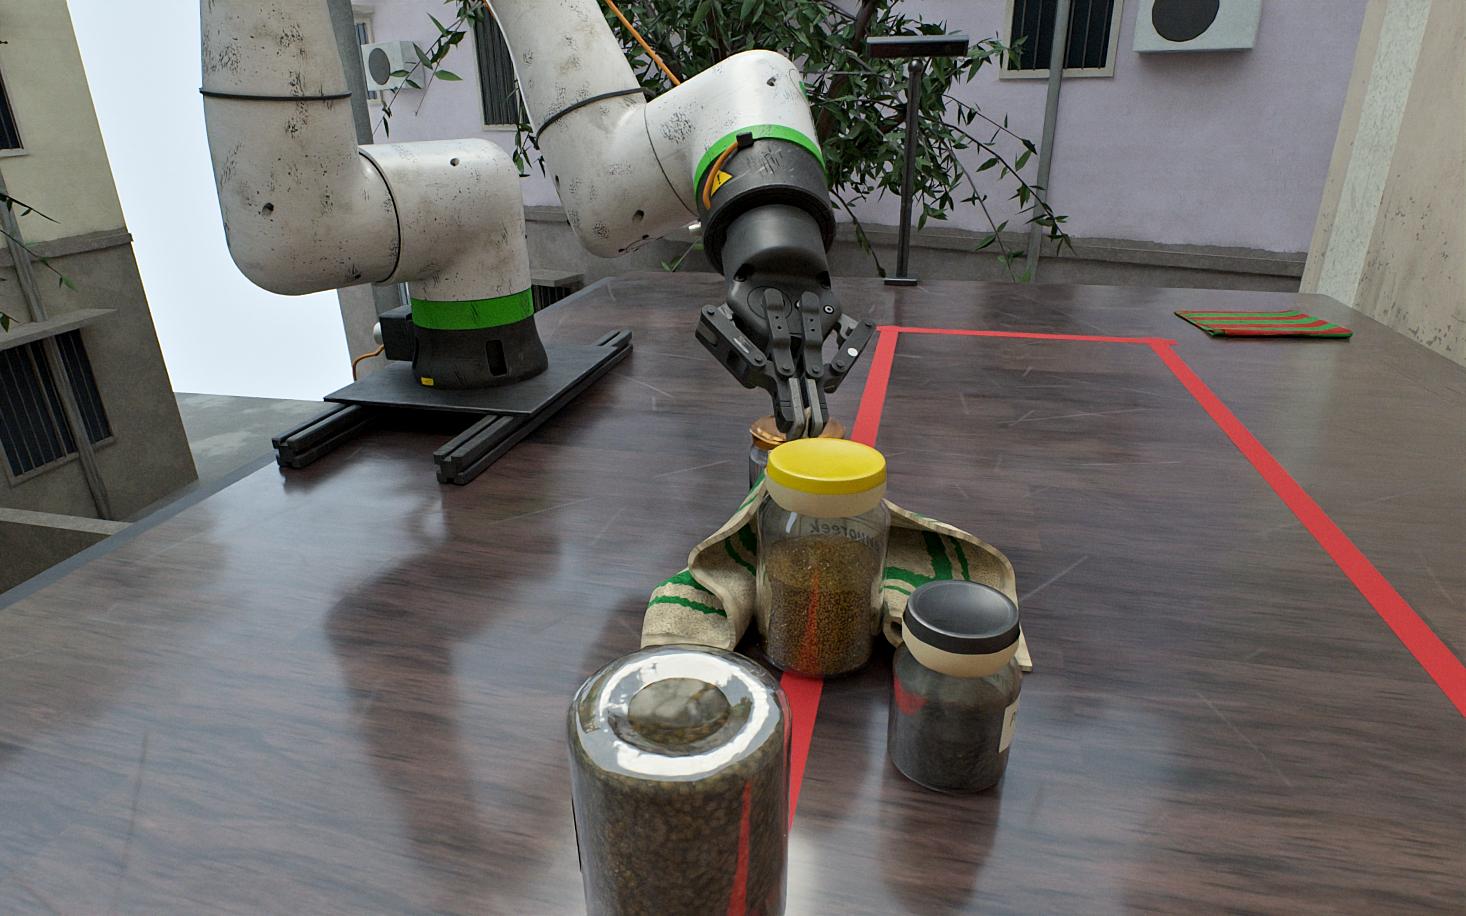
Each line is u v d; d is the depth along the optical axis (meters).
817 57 4.396
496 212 0.857
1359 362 1.045
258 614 0.569
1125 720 0.450
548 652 0.523
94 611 0.576
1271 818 0.383
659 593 0.537
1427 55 1.255
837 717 0.461
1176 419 0.872
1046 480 0.740
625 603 0.573
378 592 0.593
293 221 0.713
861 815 0.396
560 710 0.472
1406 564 0.589
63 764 0.436
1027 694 0.473
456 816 0.401
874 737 0.445
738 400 0.961
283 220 0.710
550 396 0.876
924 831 0.386
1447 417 0.858
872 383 1.007
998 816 0.392
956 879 0.360
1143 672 0.488
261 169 0.688
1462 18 1.169
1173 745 0.431
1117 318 1.280
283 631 0.550
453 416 0.935
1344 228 1.489
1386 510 0.667
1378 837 0.370
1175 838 0.376
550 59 0.685
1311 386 0.961
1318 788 0.399
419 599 0.583
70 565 0.644
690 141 0.657
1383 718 0.442
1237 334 1.163
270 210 0.708
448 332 0.888
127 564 0.638
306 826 0.396
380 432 0.894
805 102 0.657
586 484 0.757
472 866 0.374
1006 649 0.376
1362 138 1.442
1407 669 0.480
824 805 0.402
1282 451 0.786
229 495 0.752
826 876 0.364
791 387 0.531
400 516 0.705
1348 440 0.807
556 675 0.501
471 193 0.832
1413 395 0.925
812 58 4.578
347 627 0.553
